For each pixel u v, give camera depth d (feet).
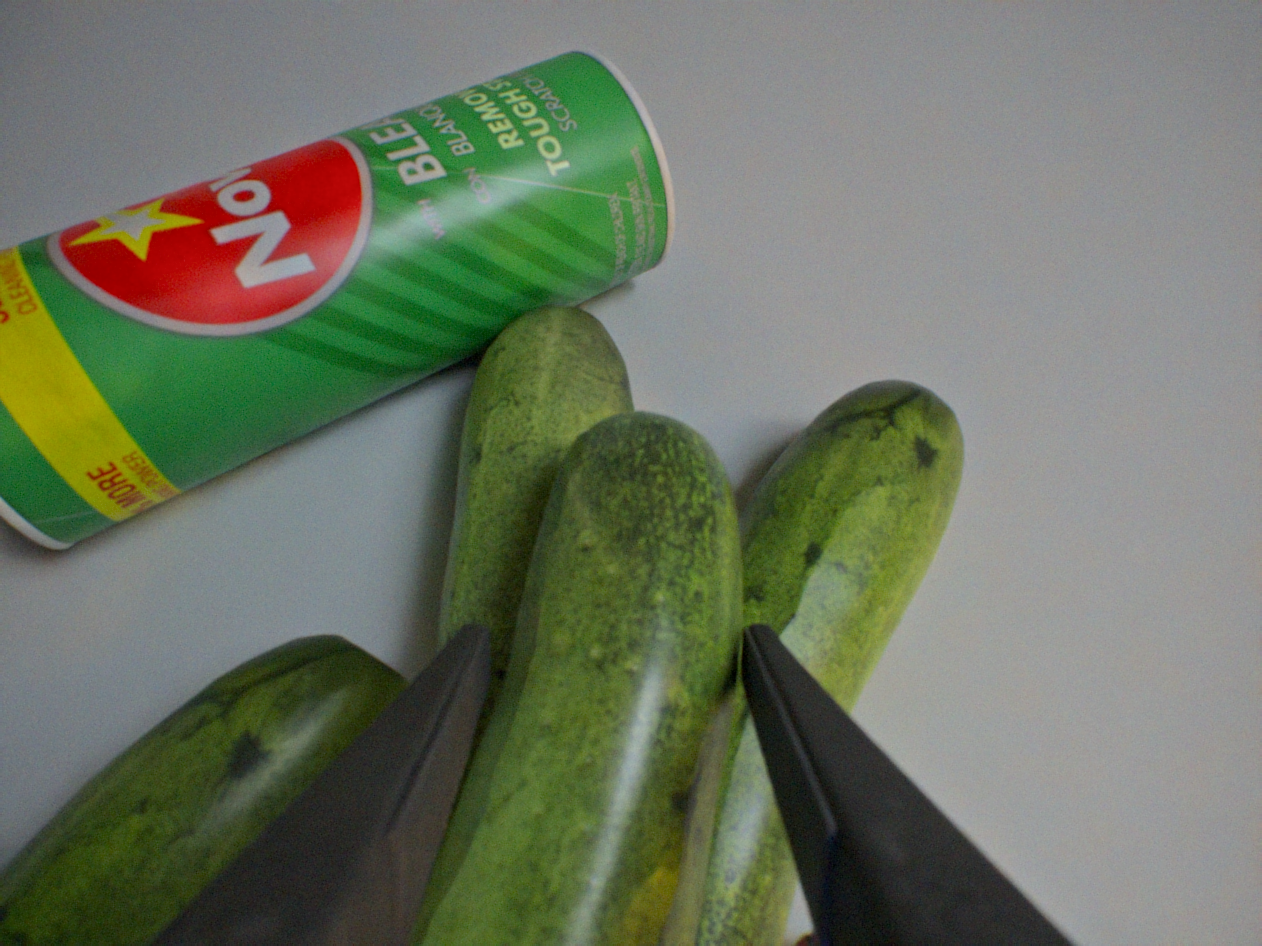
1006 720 0.653
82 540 0.703
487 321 0.719
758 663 0.417
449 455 0.763
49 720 0.624
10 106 1.002
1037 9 1.215
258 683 0.509
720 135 1.032
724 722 0.438
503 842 0.376
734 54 1.126
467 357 0.826
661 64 1.107
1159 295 0.911
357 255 0.631
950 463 0.630
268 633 0.666
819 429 0.645
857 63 1.126
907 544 0.580
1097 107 1.092
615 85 0.720
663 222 0.765
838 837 0.278
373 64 1.080
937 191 0.991
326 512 0.727
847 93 1.089
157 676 0.644
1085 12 1.215
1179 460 0.794
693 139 1.025
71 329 0.563
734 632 0.459
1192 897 0.591
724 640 0.441
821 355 0.846
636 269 0.803
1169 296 0.911
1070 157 1.035
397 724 0.342
